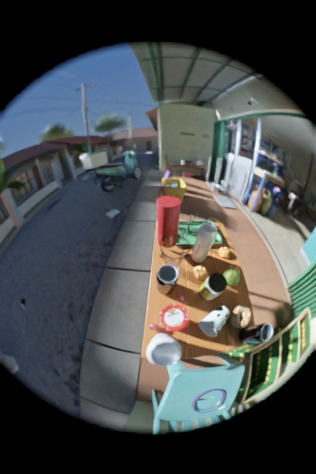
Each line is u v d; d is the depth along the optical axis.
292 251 0.982
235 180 2.208
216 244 0.511
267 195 1.519
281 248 1.087
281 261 0.930
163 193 2.391
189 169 3.475
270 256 1.038
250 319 0.237
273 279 0.800
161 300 0.351
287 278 0.722
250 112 0.585
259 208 1.704
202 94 1.116
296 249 0.979
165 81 0.710
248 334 0.167
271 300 0.640
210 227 0.351
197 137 2.573
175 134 2.626
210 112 1.756
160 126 2.467
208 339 0.232
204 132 2.382
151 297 0.361
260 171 1.237
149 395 0.241
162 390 0.282
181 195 1.931
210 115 1.846
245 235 1.370
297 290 0.427
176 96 1.429
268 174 1.102
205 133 2.401
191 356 0.199
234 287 0.346
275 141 1.408
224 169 2.652
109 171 2.496
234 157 2.011
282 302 0.553
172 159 3.298
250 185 1.657
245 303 0.288
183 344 0.235
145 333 0.271
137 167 3.372
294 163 1.437
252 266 1.000
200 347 0.217
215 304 0.316
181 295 0.339
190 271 0.423
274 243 1.186
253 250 1.160
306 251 0.694
